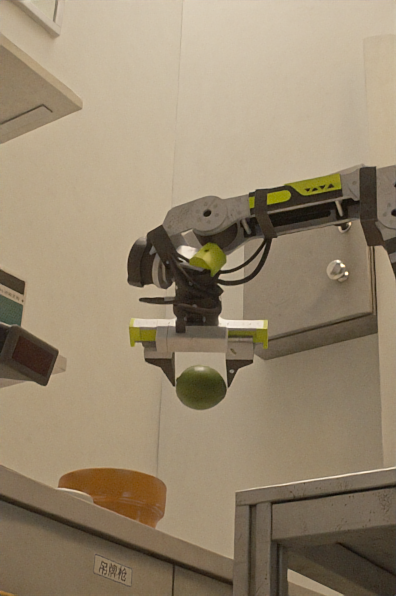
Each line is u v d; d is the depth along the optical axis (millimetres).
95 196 1930
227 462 1800
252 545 1031
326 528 993
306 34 2109
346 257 1734
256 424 1797
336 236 1763
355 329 1721
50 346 1049
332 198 1364
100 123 1999
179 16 2356
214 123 2158
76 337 1788
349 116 1955
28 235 1748
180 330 1364
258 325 1442
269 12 2199
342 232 1757
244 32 2219
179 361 1955
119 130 2046
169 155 2177
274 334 1756
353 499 991
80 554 1003
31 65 1460
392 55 1875
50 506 974
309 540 1014
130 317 1929
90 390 1785
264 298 1799
